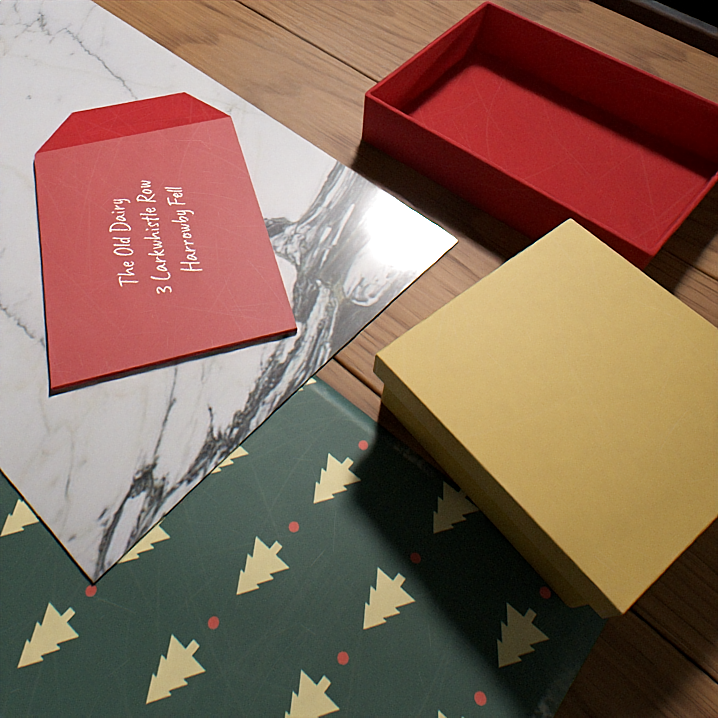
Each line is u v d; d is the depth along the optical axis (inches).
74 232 19.02
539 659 13.90
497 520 14.74
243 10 24.68
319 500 15.42
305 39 23.81
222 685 13.72
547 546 12.75
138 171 20.19
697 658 13.93
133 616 14.33
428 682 13.71
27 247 19.02
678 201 19.60
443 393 13.77
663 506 12.67
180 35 23.96
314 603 14.40
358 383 16.84
